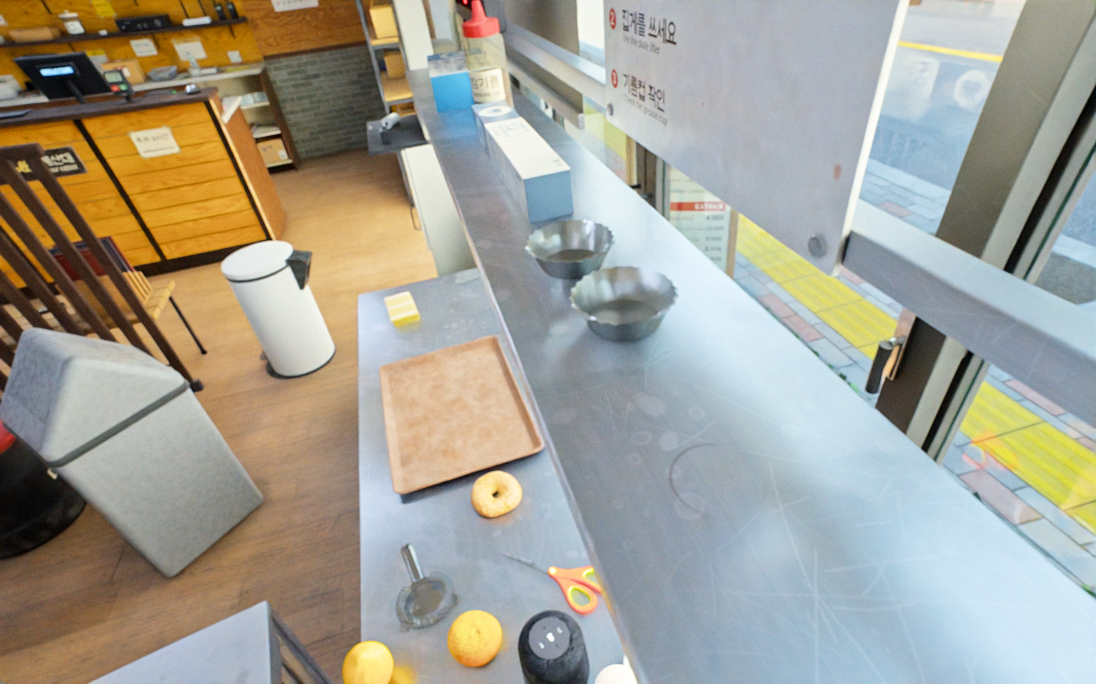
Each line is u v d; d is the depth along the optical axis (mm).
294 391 2645
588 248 524
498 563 900
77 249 2242
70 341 1655
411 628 819
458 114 960
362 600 872
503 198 646
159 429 1721
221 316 3270
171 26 4640
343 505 2078
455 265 2735
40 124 3170
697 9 357
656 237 533
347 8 4970
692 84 386
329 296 3327
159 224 3613
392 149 2347
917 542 265
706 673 229
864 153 258
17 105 4455
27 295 3648
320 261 3709
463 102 979
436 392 1244
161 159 3412
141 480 1720
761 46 306
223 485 1953
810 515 282
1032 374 213
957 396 547
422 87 1159
